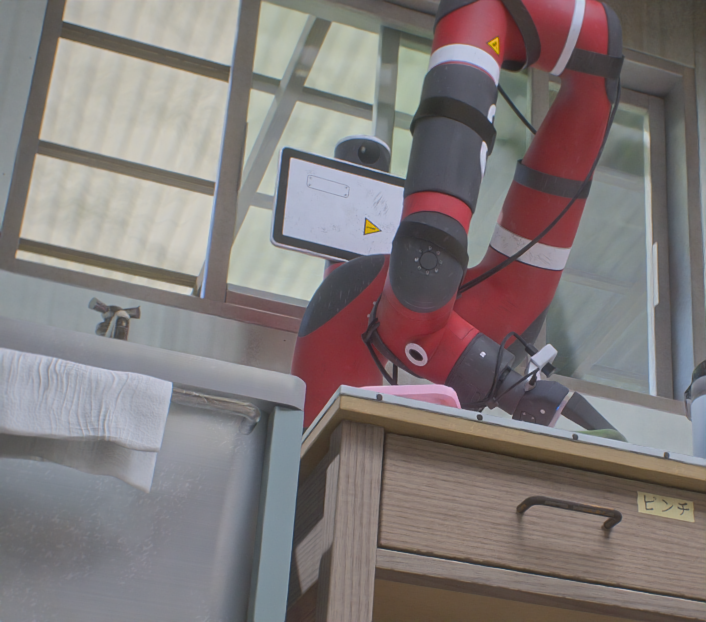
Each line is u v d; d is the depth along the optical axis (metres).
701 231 2.490
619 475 1.585
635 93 2.654
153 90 3.670
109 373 1.319
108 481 1.360
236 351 2.060
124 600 1.325
